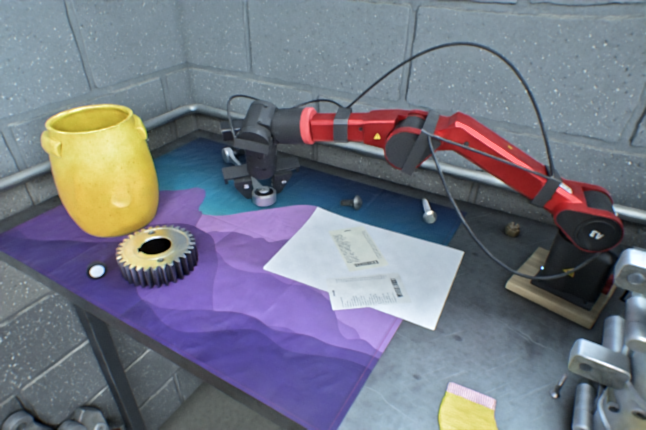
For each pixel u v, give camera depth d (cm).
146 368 141.8
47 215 89.3
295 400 55.0
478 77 81.4
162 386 152.4
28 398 107.7
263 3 97.1
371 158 102.1
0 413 103.1
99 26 94.3
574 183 65.9
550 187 61.0
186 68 118.6
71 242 81.8
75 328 113.1
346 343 62.4
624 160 75.8
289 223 87.2
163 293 70.7
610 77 71.1
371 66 91.2
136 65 104.9
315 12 91.8
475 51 79.5
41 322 104.1
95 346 111.8
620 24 67.7
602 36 69.2
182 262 72.6
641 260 37.8
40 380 108.9
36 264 76.6
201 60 114.7
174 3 108.7
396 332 64.2
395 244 81.5
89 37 93.2
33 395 108.6
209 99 120.2
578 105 75.2
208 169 106.1
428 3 80.0
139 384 141.2
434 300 69.5
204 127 126.7
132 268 69.8
